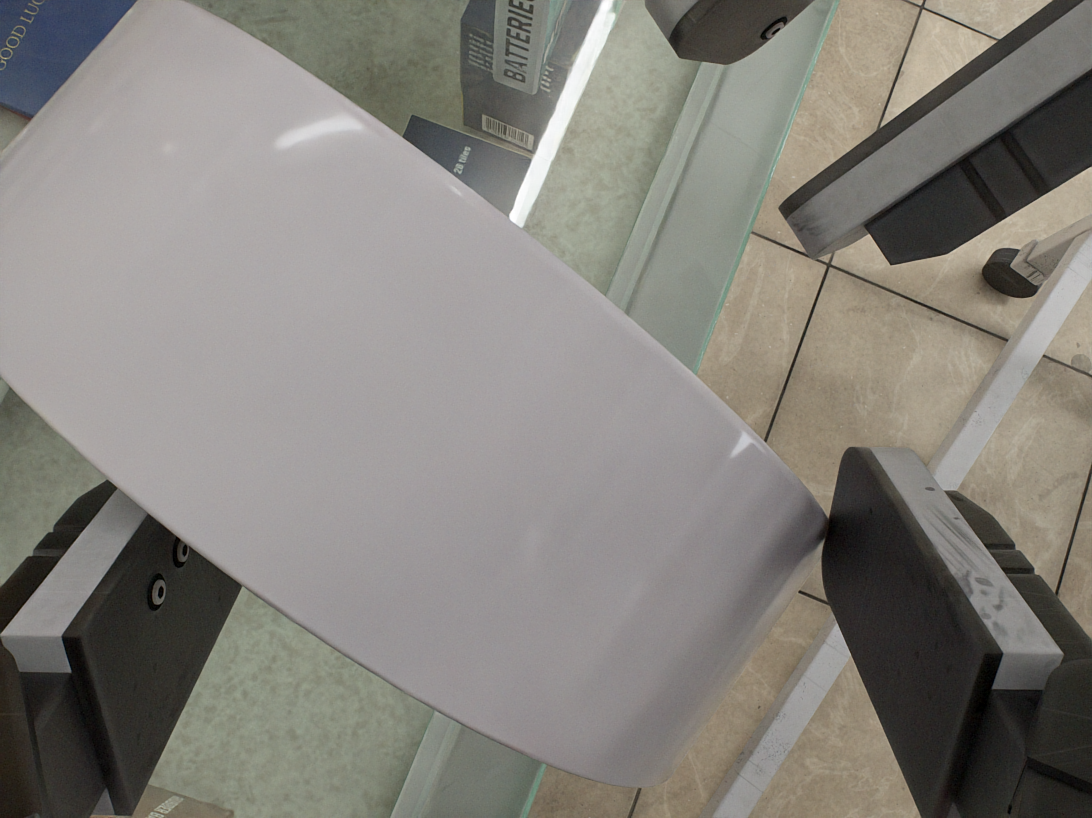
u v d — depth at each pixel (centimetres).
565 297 8.2
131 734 8.1
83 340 8.2
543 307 8.1
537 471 8.3
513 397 8.1
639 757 10.1
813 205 8.8
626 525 8.7
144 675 8.4
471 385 8.0
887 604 9.2
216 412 7.9
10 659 6.8
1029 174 8.1
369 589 8.0
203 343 8.0
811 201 8.8
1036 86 7.5
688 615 9.6
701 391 8.7
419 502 8.0
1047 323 90.2
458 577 8.2
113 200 8.6
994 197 8.3
